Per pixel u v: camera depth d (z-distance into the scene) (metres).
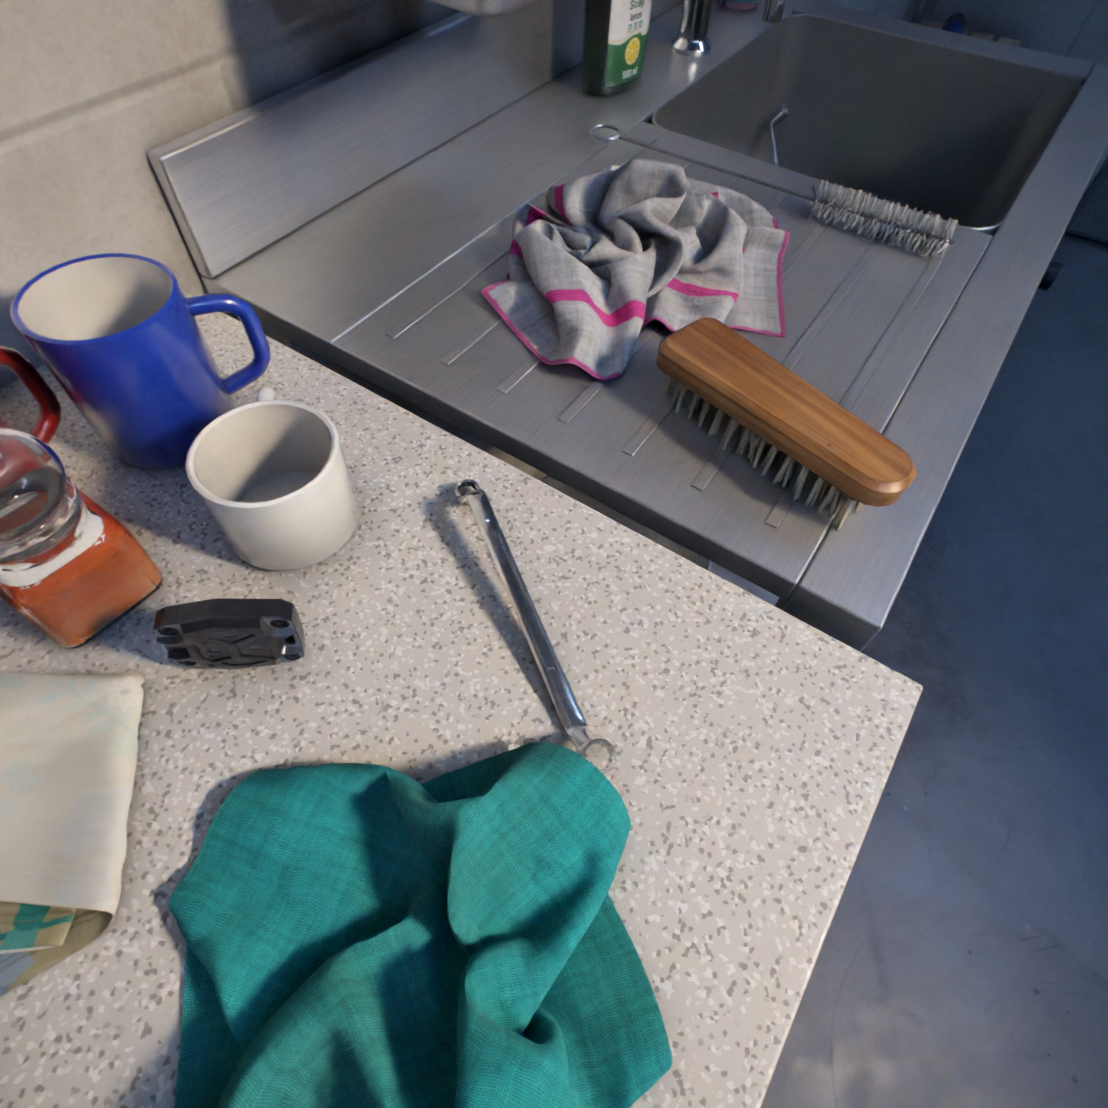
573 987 0.268
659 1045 0.254
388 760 0.324
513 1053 0.226
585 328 0.468
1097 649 1.387
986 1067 0.990
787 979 0.279
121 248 0.476
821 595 0.385
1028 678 1.344
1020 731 1.281
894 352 0.510
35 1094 0.251
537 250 0.508
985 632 1.400
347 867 0.292
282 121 0.516
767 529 0.410
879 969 1.052
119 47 0.422
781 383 0.419
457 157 0.653
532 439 0.445
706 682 0.352
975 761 1.245
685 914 0.291
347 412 0.453
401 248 0.564
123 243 0.476
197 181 0.484
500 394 0.468
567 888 0.286
